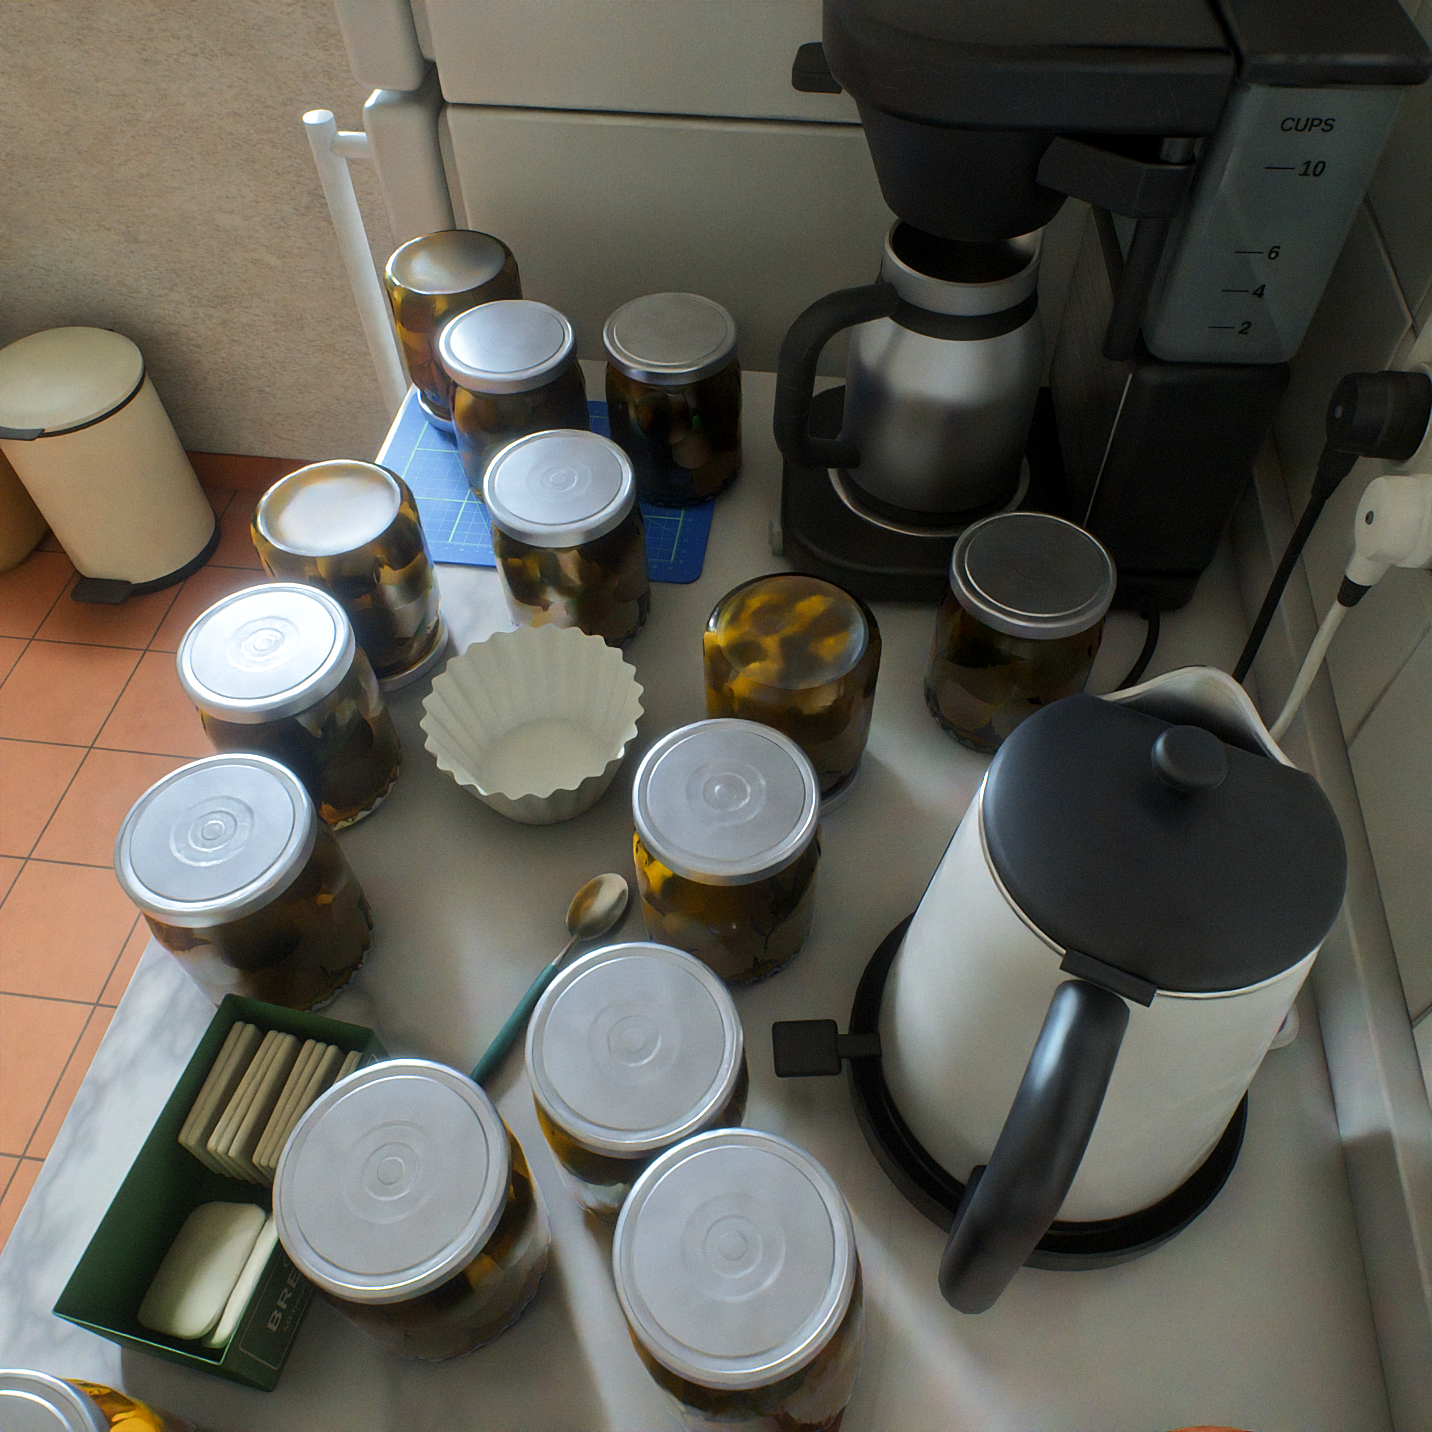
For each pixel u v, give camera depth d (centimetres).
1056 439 79.5
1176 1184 48.6
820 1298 39.8
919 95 50.6
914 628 74.1
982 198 57.2
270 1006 52.8
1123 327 58.6
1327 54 48.0
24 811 176.0
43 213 178.8
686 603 75.6
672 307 75.8
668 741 55.0
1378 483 46.1
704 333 74.0
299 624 59.7
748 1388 39.0
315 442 208.0
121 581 198.8
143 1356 49.7
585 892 62.3
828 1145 54.6
